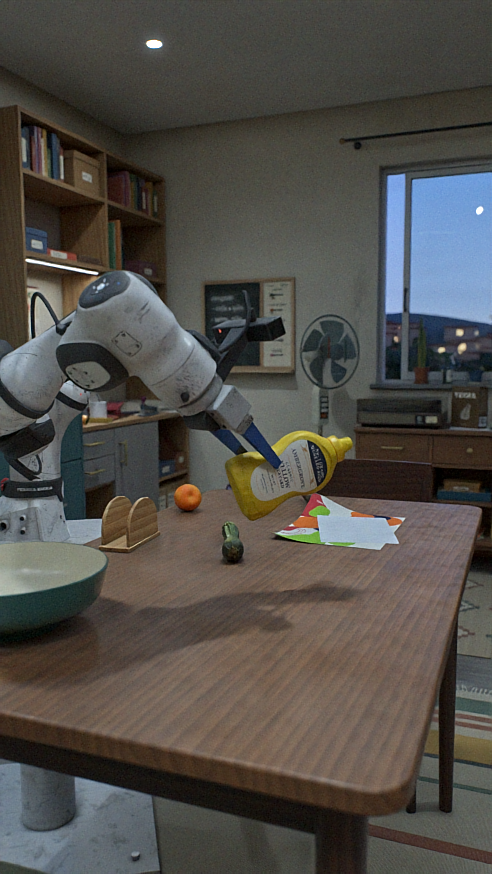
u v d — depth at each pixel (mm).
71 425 3027
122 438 3690
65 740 684
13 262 3174
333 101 3843
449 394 3898
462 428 3567
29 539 1555
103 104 3869
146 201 4224
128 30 2999
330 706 717
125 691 752
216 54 3241
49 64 3340
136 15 2868
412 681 772
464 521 1521
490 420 3836
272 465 1005
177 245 4385
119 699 735
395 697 736
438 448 3542
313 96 3768
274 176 4118
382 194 3982
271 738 658
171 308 4446
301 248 4107
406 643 874
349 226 3994
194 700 732
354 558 1246
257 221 4184
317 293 4102
